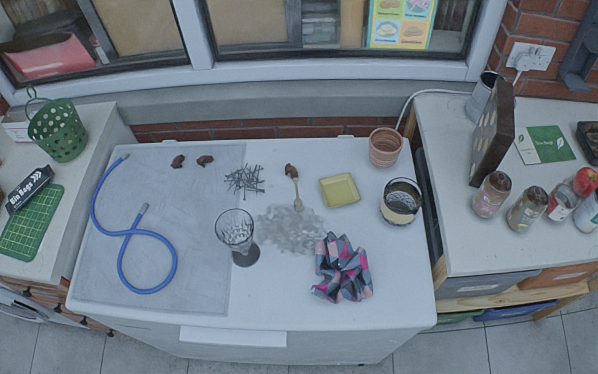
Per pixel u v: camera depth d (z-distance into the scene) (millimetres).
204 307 752
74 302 758
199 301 760
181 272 801
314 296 759
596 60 852
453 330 1462
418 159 1129
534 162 860
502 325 1446
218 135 1213
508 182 704
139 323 803
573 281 1065
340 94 1035
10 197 801
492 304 1084
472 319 1479
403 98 1032
